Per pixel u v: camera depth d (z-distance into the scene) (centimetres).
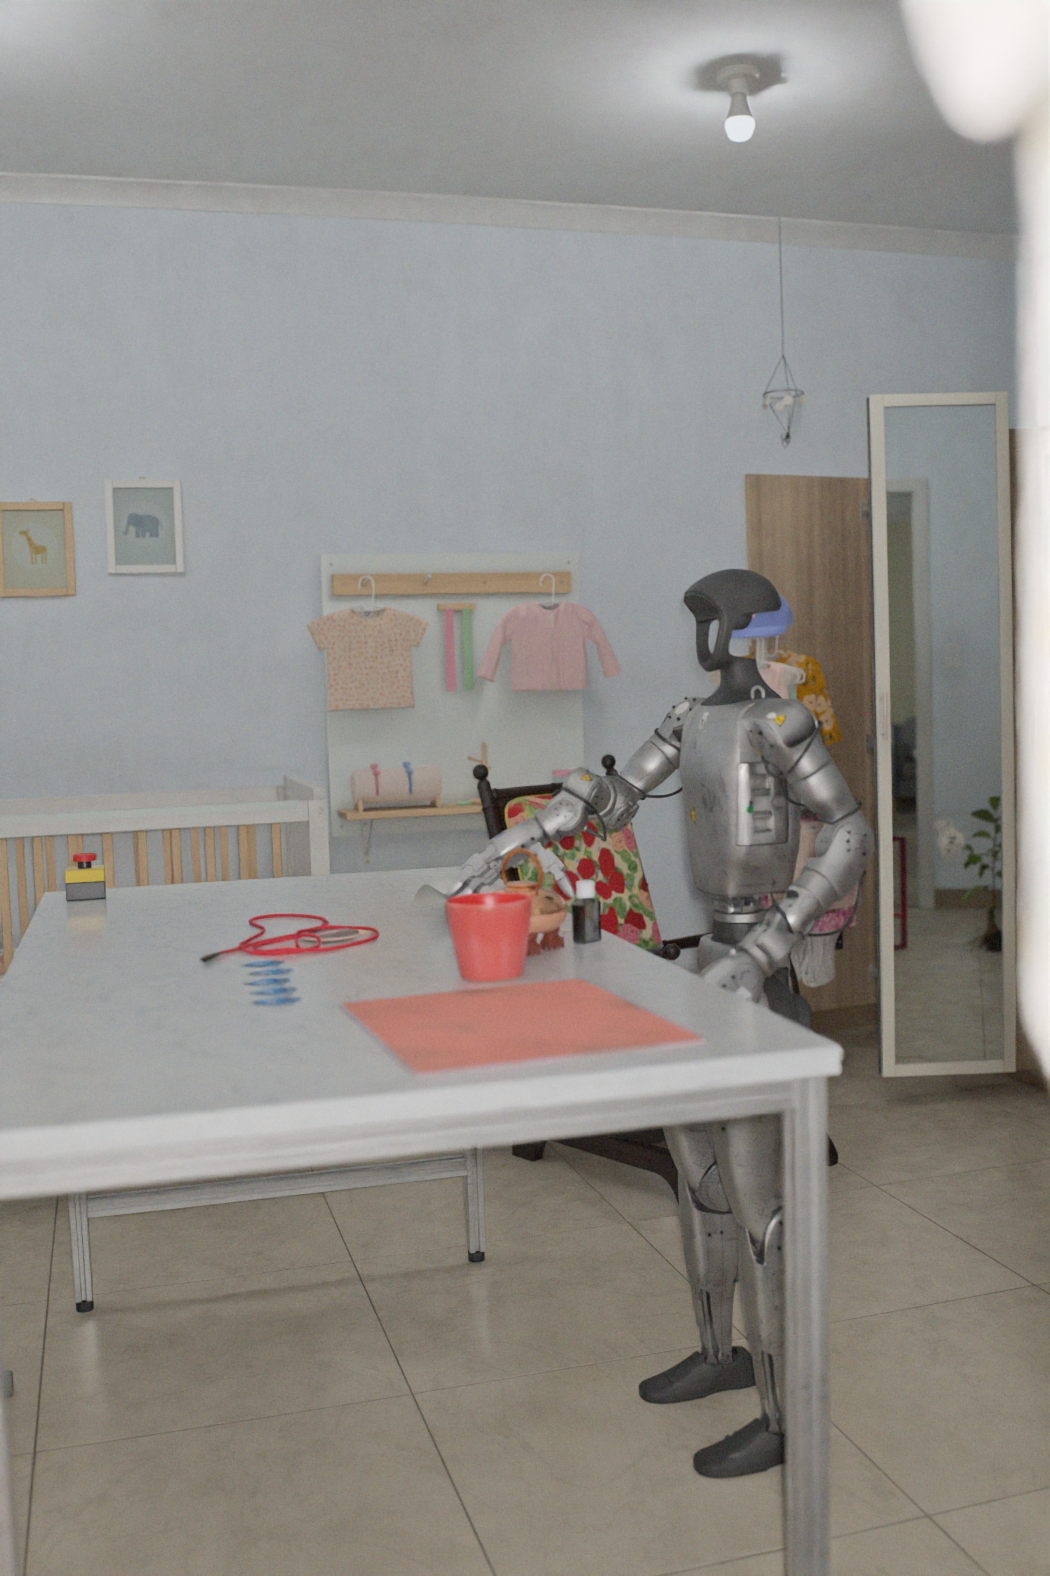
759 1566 185.5
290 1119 124.7
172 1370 246.7
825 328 460.3
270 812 347.3
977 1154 345.4
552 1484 207.4
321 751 422.8
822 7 304.6
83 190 393.0
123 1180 122.2
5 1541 121.2
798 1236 139.1
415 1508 202.1
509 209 426.0
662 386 446.0
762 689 210.4
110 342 400.0
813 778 200.6
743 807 208.3
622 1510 200.0
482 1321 263.2
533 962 185.7
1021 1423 218.9
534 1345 252.8
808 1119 139.5
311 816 350.1
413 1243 302.2
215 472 410.0
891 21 311.8
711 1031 145.7
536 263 432.7
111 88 333.6
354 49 318.7
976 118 368.7
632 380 443.1
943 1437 215.9
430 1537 194.8
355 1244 302.5
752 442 455.3
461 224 425.7
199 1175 123.9
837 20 311.0
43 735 400.8
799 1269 139.3
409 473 425.5
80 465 399.6
